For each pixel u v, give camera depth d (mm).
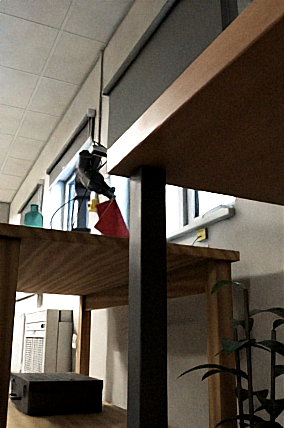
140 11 2576
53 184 4074
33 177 5240
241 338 1386
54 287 2138
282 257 1262
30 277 1797
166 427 524
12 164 5345
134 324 558
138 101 2392
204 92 421
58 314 3032
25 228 1082
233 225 1498
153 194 594
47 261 1409
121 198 2701
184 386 1657
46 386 1721
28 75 3508
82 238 1138
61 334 3006
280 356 1221
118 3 2726
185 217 2105
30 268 1560
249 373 936
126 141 580
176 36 2052
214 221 1584
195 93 425
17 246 1083
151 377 531
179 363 1710
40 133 4515
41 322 3113
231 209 1494
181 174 632
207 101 437
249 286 1382
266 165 593
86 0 2706
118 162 599
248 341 915
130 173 632
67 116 3985
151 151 557
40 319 3159
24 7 2772
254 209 1405
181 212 2117
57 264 1462
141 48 2418
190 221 2070
